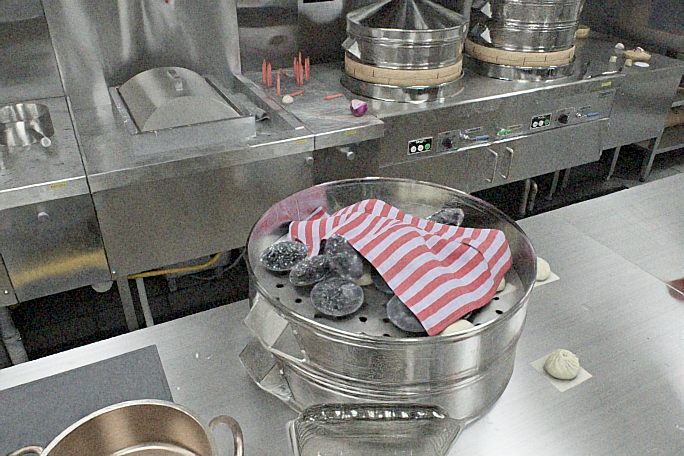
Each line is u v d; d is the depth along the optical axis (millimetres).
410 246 977
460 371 868
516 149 2681
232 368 1071
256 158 1998
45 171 1778
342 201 1262
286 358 917
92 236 1882
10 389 1019
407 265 966
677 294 1282
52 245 1833
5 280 1819
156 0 2379
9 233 1754
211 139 2054
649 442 940
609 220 1561
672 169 3707
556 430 958
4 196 1675
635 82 2834
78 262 1903
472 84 2602
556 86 2596
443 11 2381
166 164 1856
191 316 1197
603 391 1033
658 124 3130
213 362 1084
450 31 2297
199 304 2471
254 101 2492
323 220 1169
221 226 2092
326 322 965
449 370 858
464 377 880
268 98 2400
